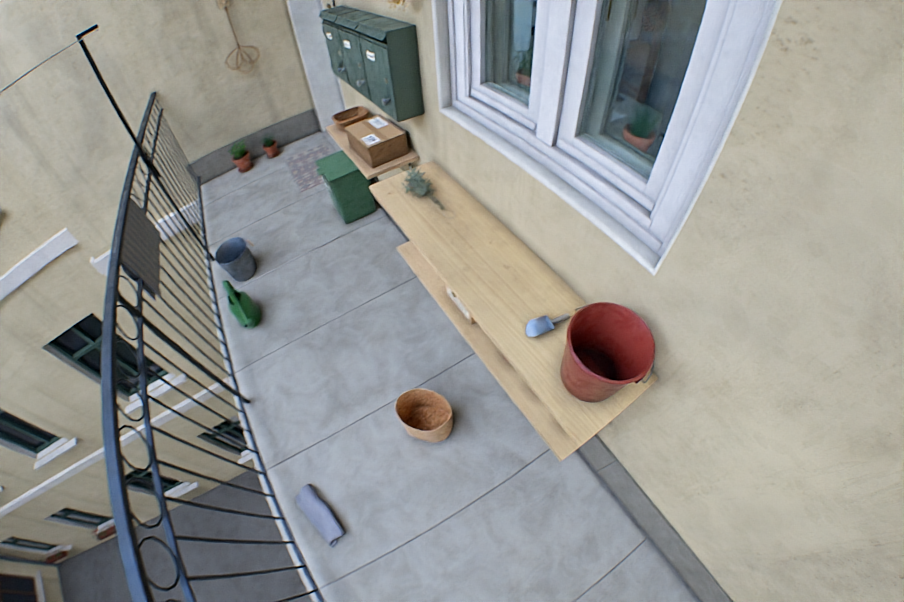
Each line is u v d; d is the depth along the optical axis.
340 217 2.564
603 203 0.858
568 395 0.883
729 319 0.616
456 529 1.390
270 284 2.224
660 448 1.007
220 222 2.642
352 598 1.211
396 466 1.563
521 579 1.248
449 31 1.002
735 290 0.578
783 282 0.479
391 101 1.256
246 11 2.197
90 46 1.610
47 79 1.518
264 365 1.882
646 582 1.179
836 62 0.260
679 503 1.018
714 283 0.618
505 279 1.107
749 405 0.637
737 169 0.474
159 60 2.048
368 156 1.514
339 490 1.496
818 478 0.501
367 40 1.163
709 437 0.788
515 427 1.652
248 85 2.664
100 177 2.310
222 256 2.188
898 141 0.233
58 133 1.828
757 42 0.365
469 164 1.250
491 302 1.059
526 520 1.398
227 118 2.757
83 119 1.918
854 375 0.394
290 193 2.786
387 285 2.177
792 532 0.590
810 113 0.327
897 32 0.172
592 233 0.881
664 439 0.971
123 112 2.121
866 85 0.240
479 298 1.069
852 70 0.247
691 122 0.557
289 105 3.027
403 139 1.539
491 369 1.364
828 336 0.427
